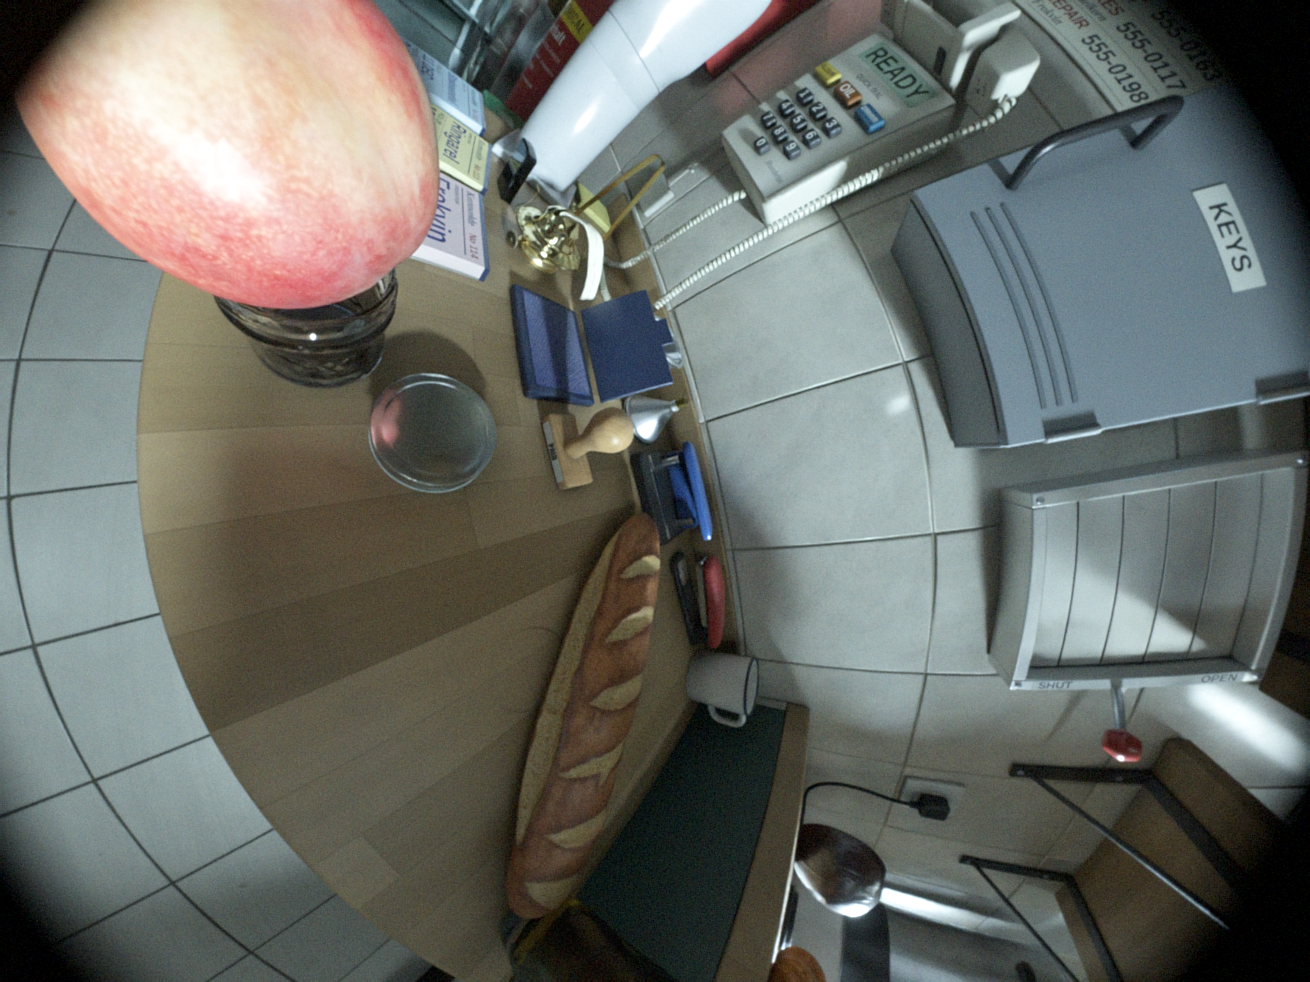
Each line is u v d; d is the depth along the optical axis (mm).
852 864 132
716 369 316
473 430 131
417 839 66
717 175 239
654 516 271
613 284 318
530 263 197
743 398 302
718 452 337
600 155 340
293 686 56
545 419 181
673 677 278
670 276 324
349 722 68
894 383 195
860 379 215
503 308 170
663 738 242
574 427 195
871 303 189
